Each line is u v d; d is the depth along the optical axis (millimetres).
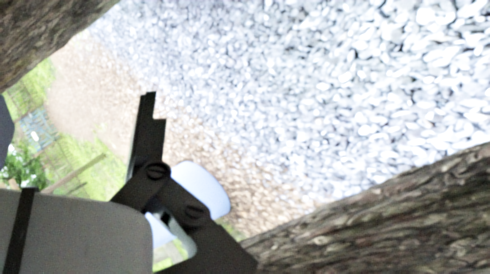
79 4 639
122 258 95
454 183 430
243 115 1303
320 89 988
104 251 97
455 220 401
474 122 781
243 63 1170
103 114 3165
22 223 106
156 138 130
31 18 630
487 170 425
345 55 894
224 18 1139
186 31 1336
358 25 832
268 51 1057
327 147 1080
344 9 843
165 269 106
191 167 1889
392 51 834
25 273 97
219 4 1147
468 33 713
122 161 3563
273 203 1480
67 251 99
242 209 1748
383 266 400
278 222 1542
